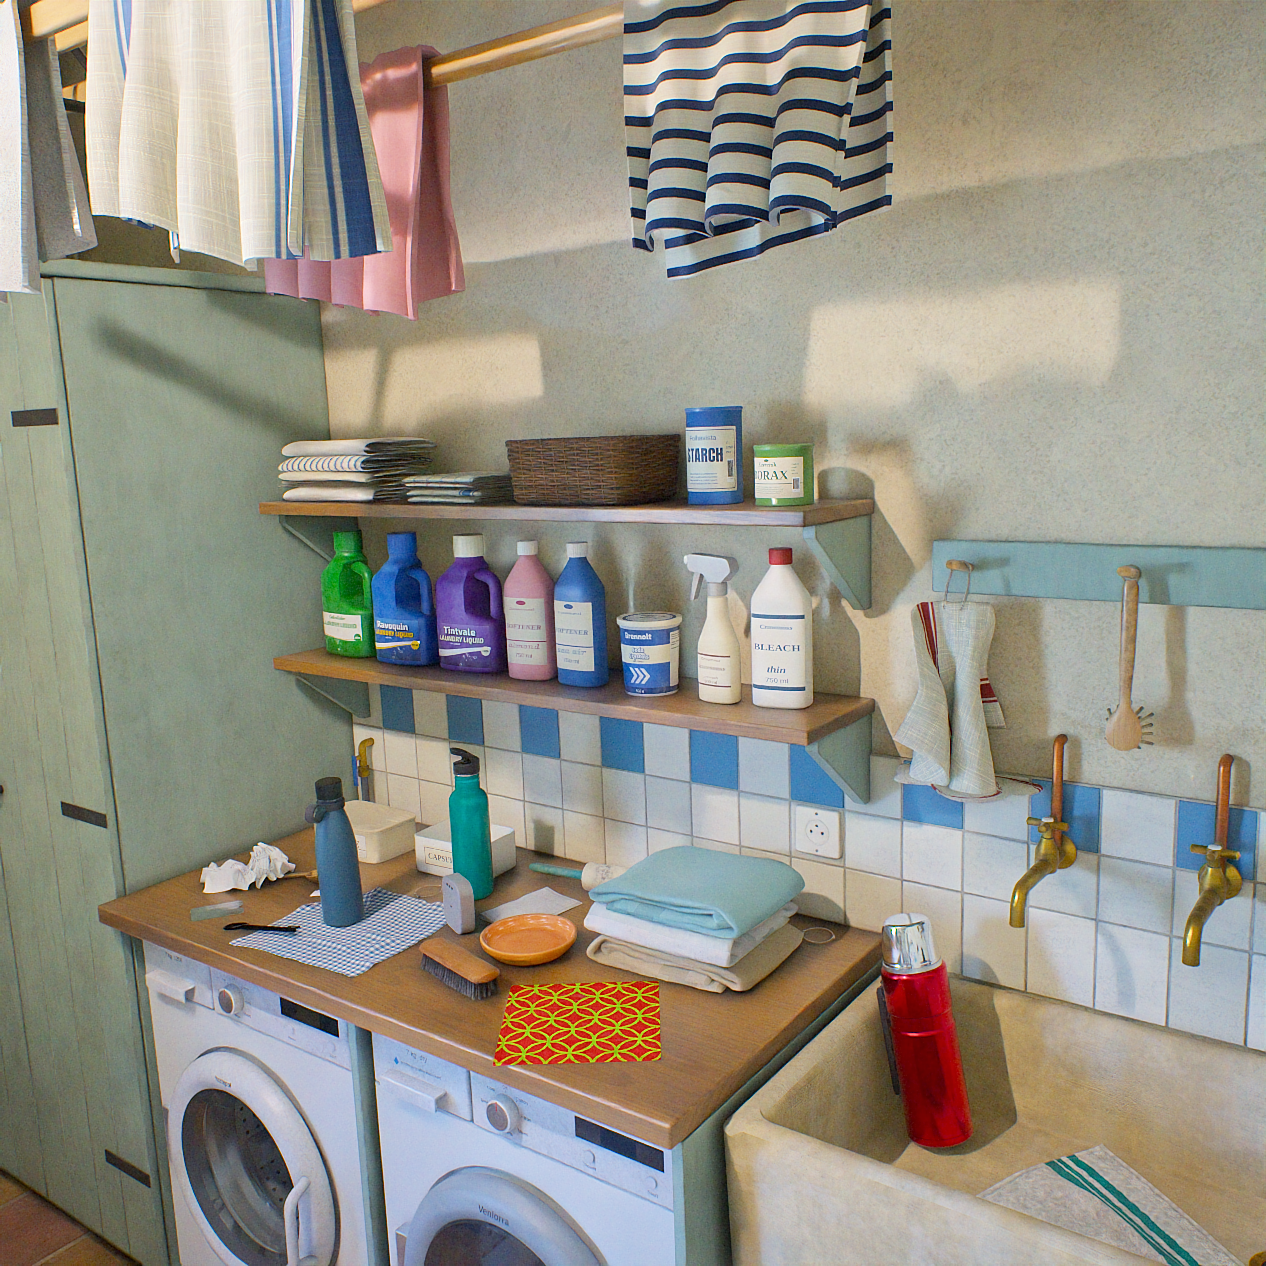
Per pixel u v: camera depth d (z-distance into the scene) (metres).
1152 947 1.688
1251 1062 1.606
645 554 2.116
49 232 1.279
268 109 0.965
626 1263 1.612
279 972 1.889
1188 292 1.534
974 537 1.755
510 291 2.200
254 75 0.963
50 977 2.446
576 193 2.076
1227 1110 1.621
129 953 2.262
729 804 2.084
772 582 1.818
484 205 2.203
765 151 1.136
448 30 2.186
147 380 2.203
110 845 2.215
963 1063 1.846
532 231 2.147
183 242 1.025
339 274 1.480
